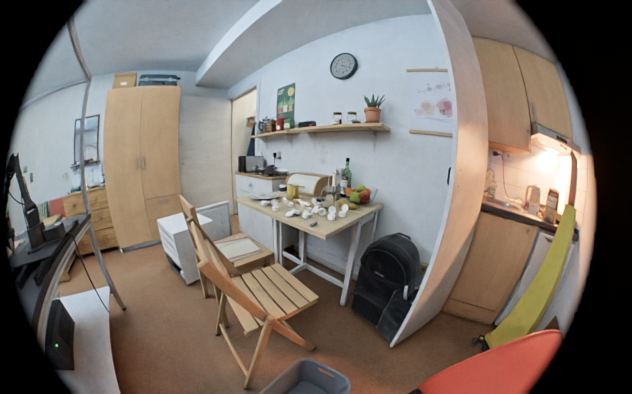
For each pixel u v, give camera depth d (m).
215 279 0.410
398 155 1.083
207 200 2.678
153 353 0.591
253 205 1.098
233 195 3.044
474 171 0.587
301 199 1.186
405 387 0.501
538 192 0.526
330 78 1.303
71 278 0.716
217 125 2.512
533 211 0.490
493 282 0.675
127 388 0.261
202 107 2.254
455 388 0.152
